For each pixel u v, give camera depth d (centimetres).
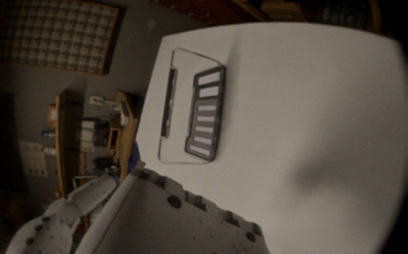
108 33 104.4
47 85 106.7
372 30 28.6
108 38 105.2
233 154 24.3
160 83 58.3
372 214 5.6
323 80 12.4
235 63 25.6
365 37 6.9
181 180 37.4
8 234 125.1
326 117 12.2
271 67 19.1
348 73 9.6
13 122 101.5
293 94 16.1
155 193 5.2
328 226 9.5
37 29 80.0
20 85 95.7
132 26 112.9
